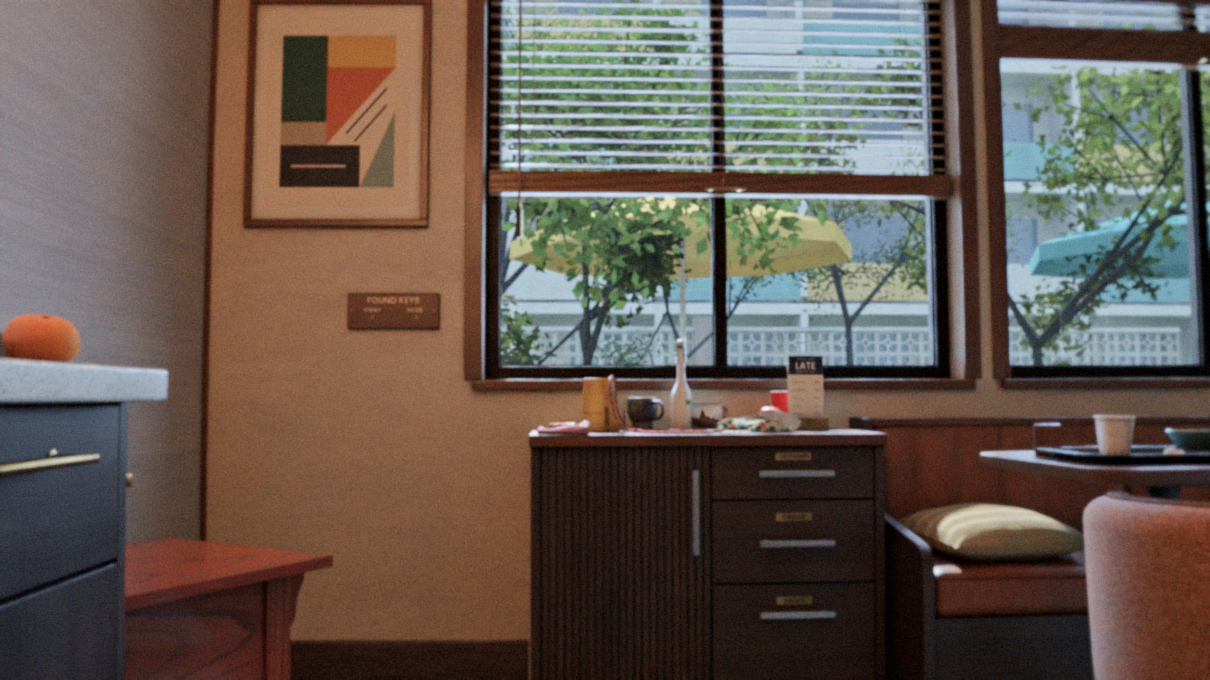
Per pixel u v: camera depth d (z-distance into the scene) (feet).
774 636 8.449
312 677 9.576
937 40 10.578
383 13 9.982
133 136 8.075
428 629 9.698
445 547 9.750
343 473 9.753
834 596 8.488
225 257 9.830
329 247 9.875
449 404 9.832
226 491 9.699
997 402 10.043
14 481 2.814
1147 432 9.593
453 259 9.915
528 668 9.713
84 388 2.959
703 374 10.274
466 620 9.717
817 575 8.492
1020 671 7.937
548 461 8.473
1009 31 10.359
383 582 9.707
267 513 9.702
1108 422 6.522
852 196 10.233
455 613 9.717
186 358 9.292
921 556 7.920
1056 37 10.368
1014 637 7.951
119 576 3.507
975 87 10.226
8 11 6.144
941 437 9.499
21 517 2.850
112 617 3.444
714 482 8.505
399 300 9.811
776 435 8.476
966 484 9.438
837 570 8.501
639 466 8.490
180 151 9.110
